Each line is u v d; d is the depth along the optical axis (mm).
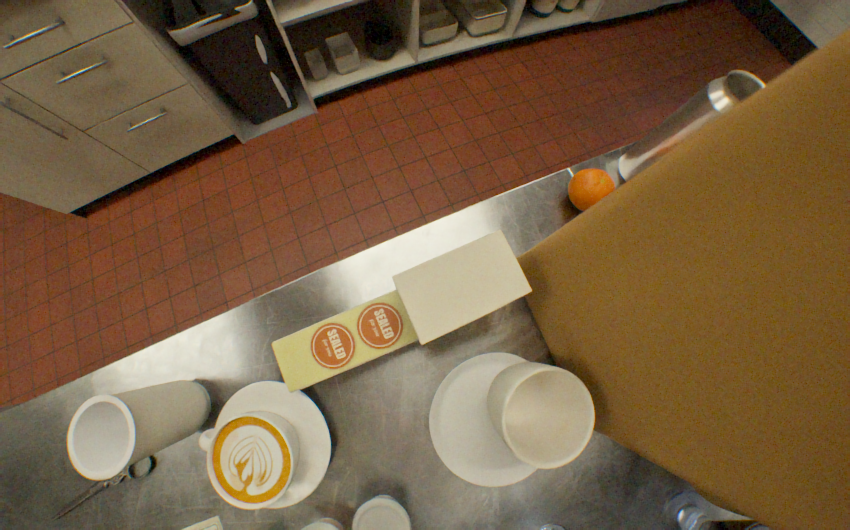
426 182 1370
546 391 293
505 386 241
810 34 1522
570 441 230
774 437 109
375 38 1362
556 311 279
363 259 355
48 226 1314
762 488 121
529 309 342
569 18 1531
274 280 1256
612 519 284
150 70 882
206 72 1193
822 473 94
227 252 1284
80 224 1317
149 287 1241
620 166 379
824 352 84
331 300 343
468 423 305
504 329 337
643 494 290
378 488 294
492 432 303
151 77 903
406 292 236
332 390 319
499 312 341
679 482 292
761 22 1706
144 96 949
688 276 127
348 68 1346
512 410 297
